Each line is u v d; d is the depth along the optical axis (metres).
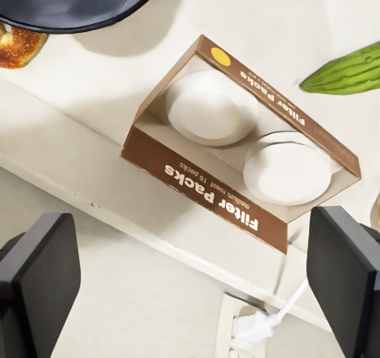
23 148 0.384
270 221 0.444
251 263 0.477
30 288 0.073
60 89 0.415
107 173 0.427
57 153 0.404
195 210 0.471
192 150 0.426
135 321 0.397
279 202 0.431
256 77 0.361
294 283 0.501
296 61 0.349
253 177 0.411
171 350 0.402
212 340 0.435
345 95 0.338
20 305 0.069
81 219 0.424
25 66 0.399
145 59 0.374
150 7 0.335
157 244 0.428
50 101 0.429
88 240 0.416
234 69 0.344
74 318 0.364
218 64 0.333
